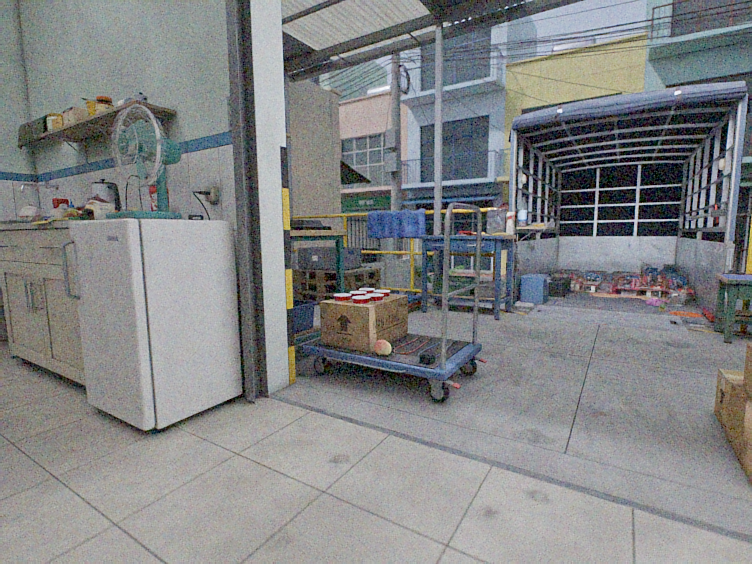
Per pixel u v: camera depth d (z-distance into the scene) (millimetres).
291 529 1039
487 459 1352
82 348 1685
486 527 1040
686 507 1106
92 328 1612
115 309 1489
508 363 2337
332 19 4105
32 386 2041
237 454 1399
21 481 1250
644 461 1330
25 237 2056
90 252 1548
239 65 1699
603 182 6446
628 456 1361
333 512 1101
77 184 2700
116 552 967
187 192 2047
